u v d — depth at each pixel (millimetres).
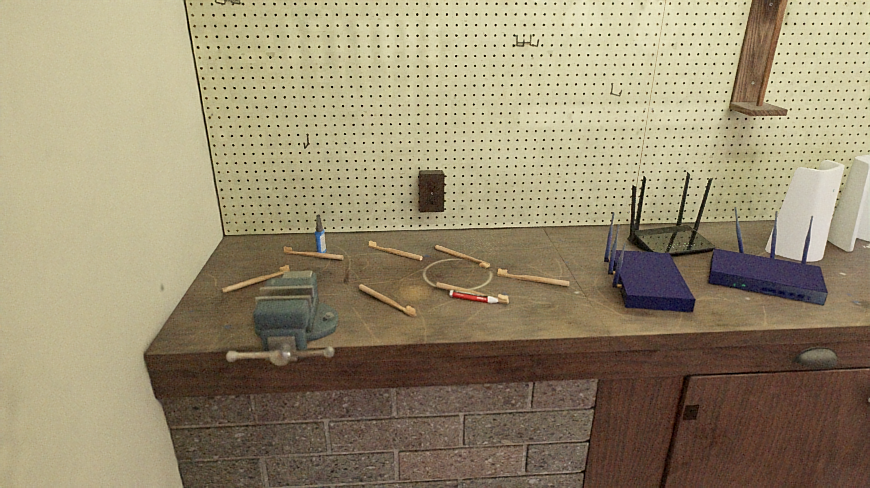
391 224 1654
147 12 1173
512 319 1222
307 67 1455
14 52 758
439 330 1182
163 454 1189
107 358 974
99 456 940
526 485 1360
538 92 1524
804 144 1642
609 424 1296
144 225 1131
